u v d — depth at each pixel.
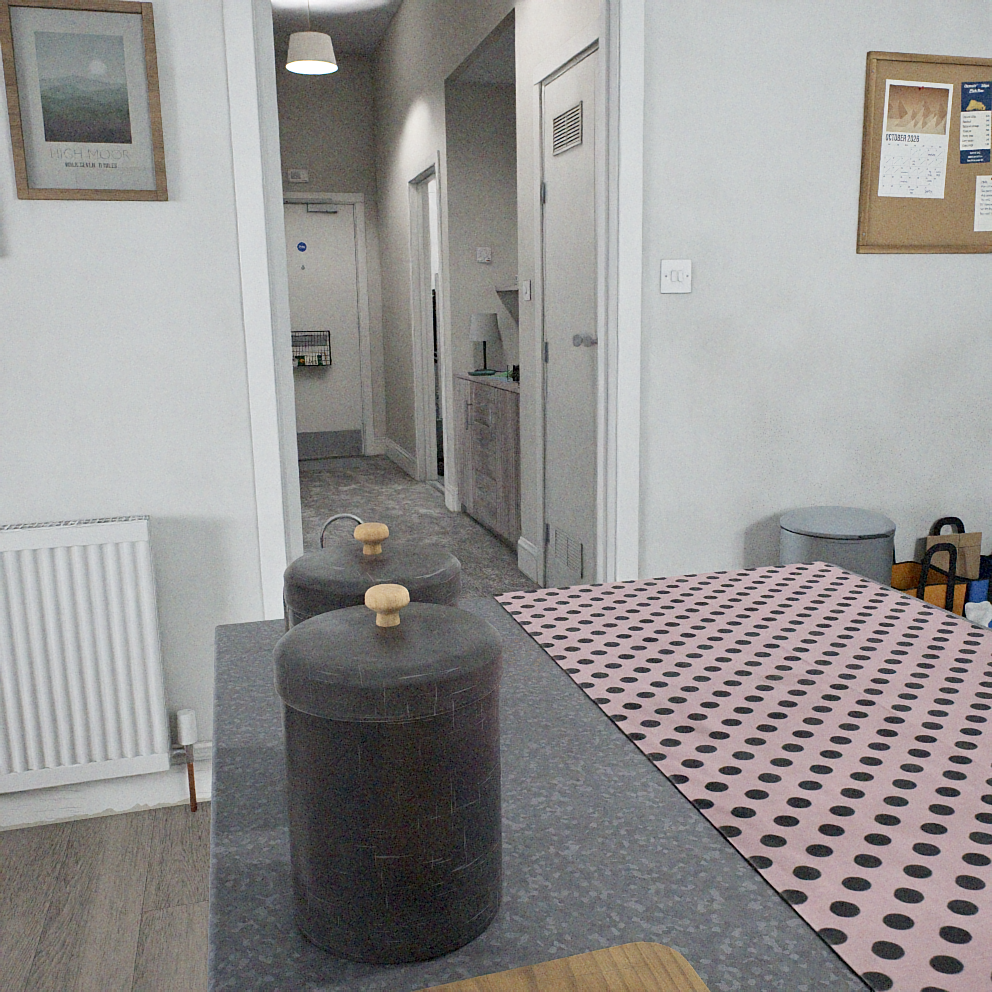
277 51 7.164
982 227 2.658
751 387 2.566
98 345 2.107
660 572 2.593
